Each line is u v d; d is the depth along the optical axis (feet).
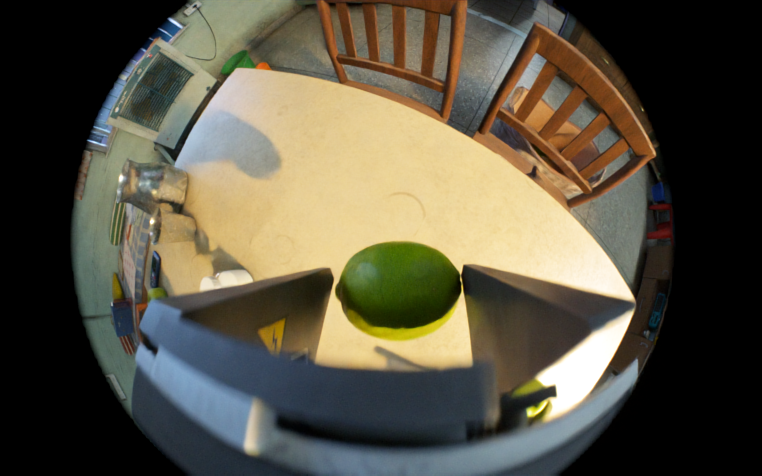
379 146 1.021
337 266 1.030
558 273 0.839
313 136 1.085
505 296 0.186
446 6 0.735
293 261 1.070
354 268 0.364
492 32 3.197
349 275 0.367
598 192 1.162
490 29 3.205
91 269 2.034
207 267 1.187
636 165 0.575
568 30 1.398
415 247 0.362
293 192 1.087
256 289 0.197
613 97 0.427
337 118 1.067
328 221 1.047
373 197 1.015
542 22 2.764
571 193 2.139
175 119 2.854
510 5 2.995
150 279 1.314
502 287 0.196
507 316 0.177
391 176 1.006
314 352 0.307
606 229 2.671
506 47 3.140
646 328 1.288
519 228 0.893
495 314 0.209
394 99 2.065
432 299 0.320
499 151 1.863
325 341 1.026
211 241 1.186
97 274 2.385
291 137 1.109
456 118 3.348
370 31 1.273
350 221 1.029
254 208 1.127
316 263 1.048
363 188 1.025
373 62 1.647
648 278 1.758
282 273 1.079
